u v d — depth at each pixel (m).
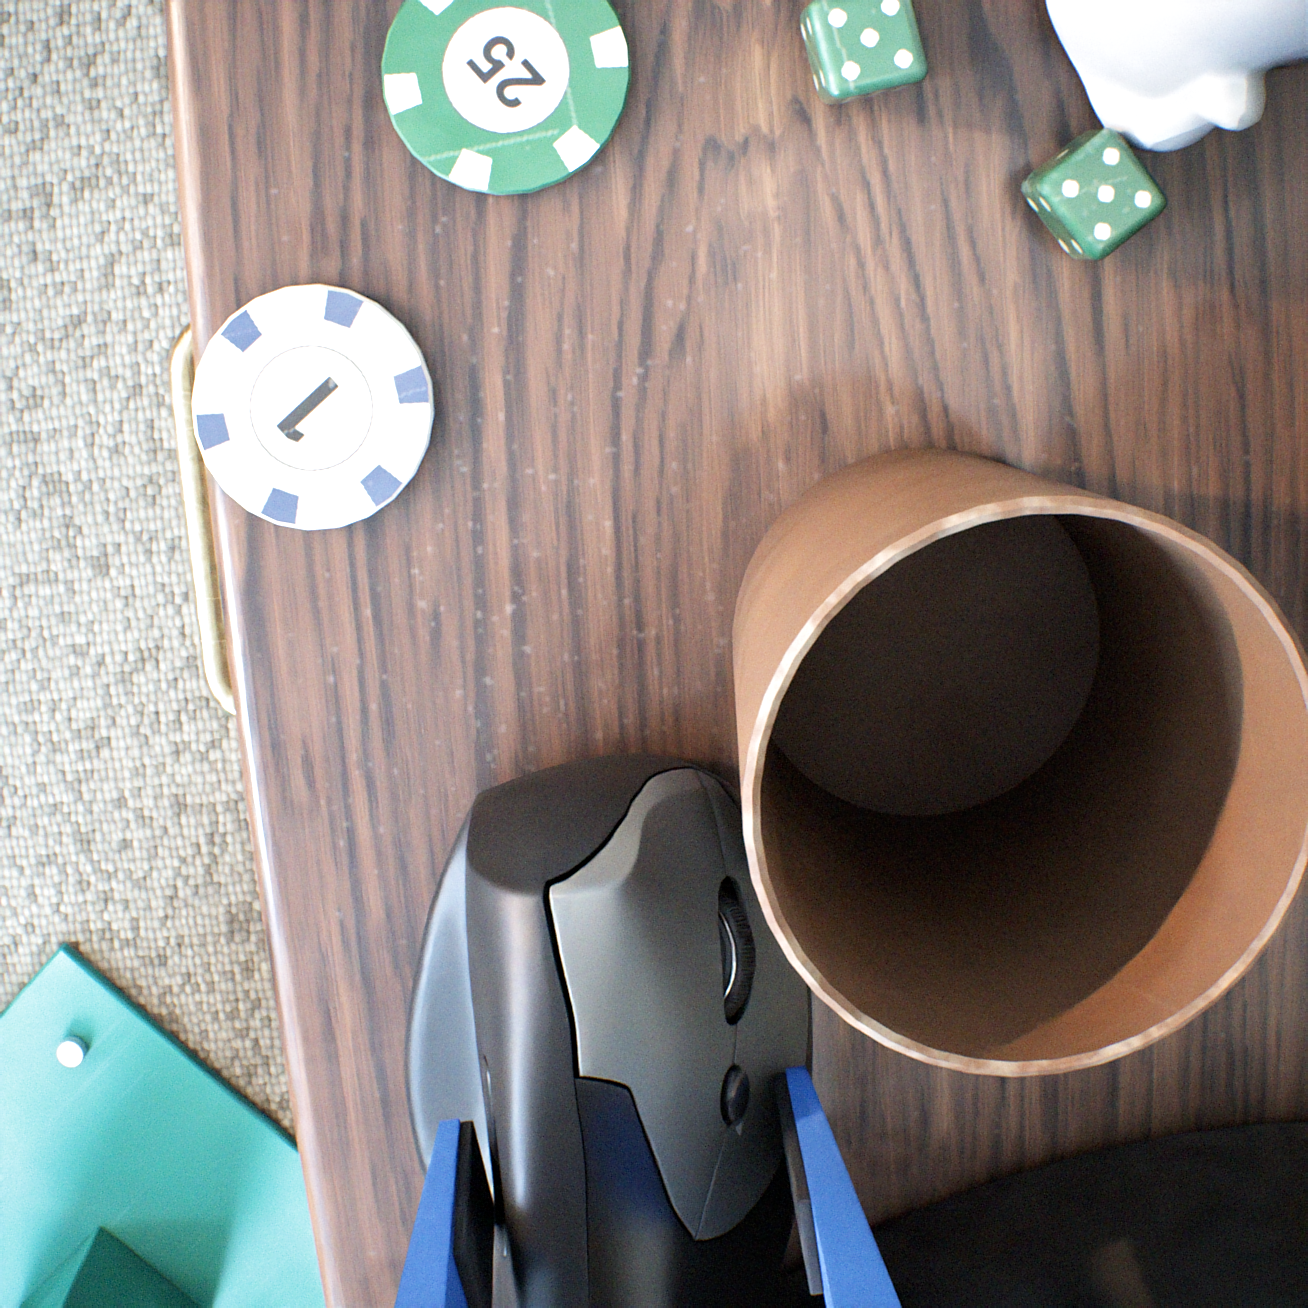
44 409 1.078
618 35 0.277
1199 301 0.293
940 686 0.301
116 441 1.084
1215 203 0.289
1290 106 0.286
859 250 0.290
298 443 0.291
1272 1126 0.324
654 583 0.301
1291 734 0.223
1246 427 0.298
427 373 0.289
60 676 1.116
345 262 0.288
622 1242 0.258
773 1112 0.283
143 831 1.141
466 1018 0.303
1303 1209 0.296
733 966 0.270
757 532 0.300
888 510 0.233
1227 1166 0.311
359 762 0.307
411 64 0.277
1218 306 0.293
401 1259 0.329
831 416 0.296
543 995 0.251
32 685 1.117
